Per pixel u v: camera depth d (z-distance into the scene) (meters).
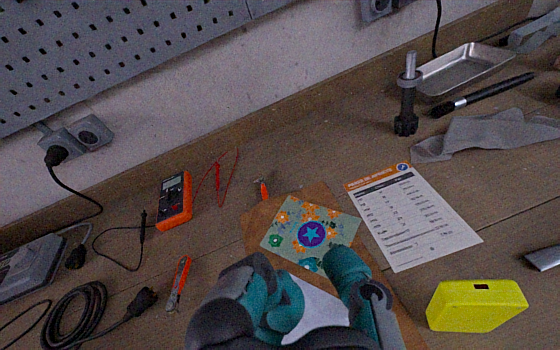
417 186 0.480
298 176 0.600
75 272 0.629
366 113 0.675
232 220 0.575
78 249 0.639
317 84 0.703
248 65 0.647
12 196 0.714
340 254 0.165
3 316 0.608
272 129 0.754
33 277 0.587
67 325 0.529
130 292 0.533
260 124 0.731
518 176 0.431
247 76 0.665
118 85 0.596
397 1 0.613
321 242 0.465
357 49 0.698
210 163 0.755
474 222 0.405
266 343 0.086
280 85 0.707
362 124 0.650
